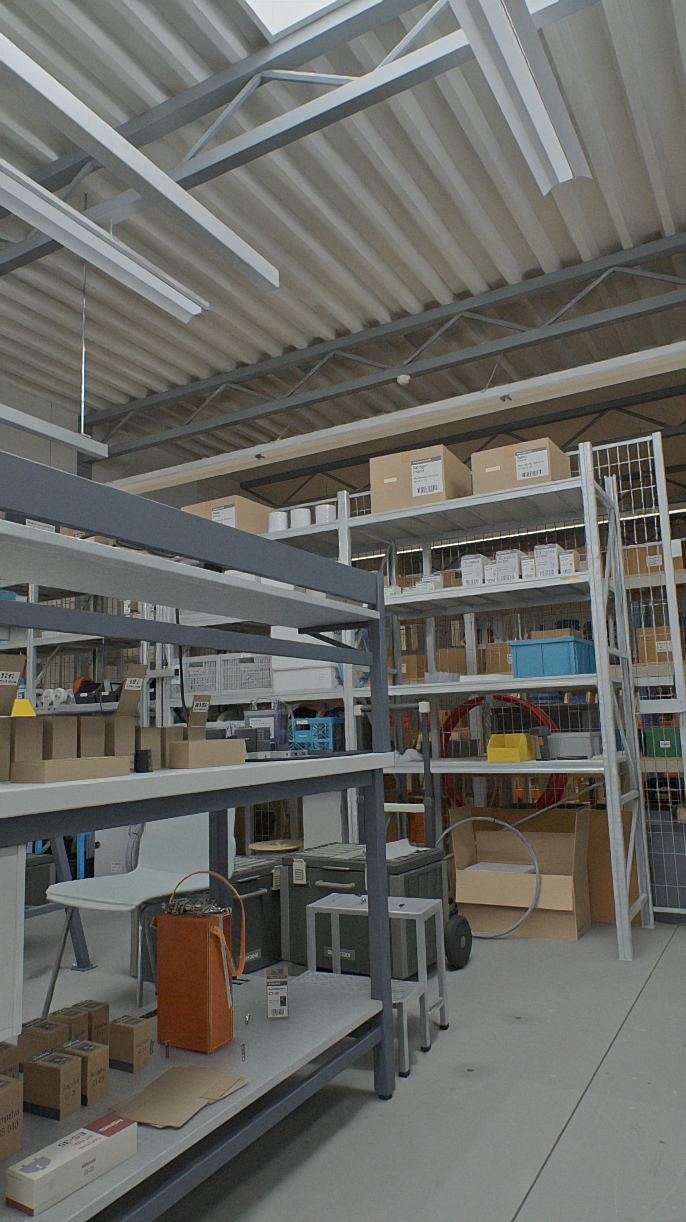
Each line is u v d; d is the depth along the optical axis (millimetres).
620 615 3976
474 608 4338
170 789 1450
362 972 2994
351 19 3340
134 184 2231
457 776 4672
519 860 3999
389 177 4433
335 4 3353
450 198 4756
